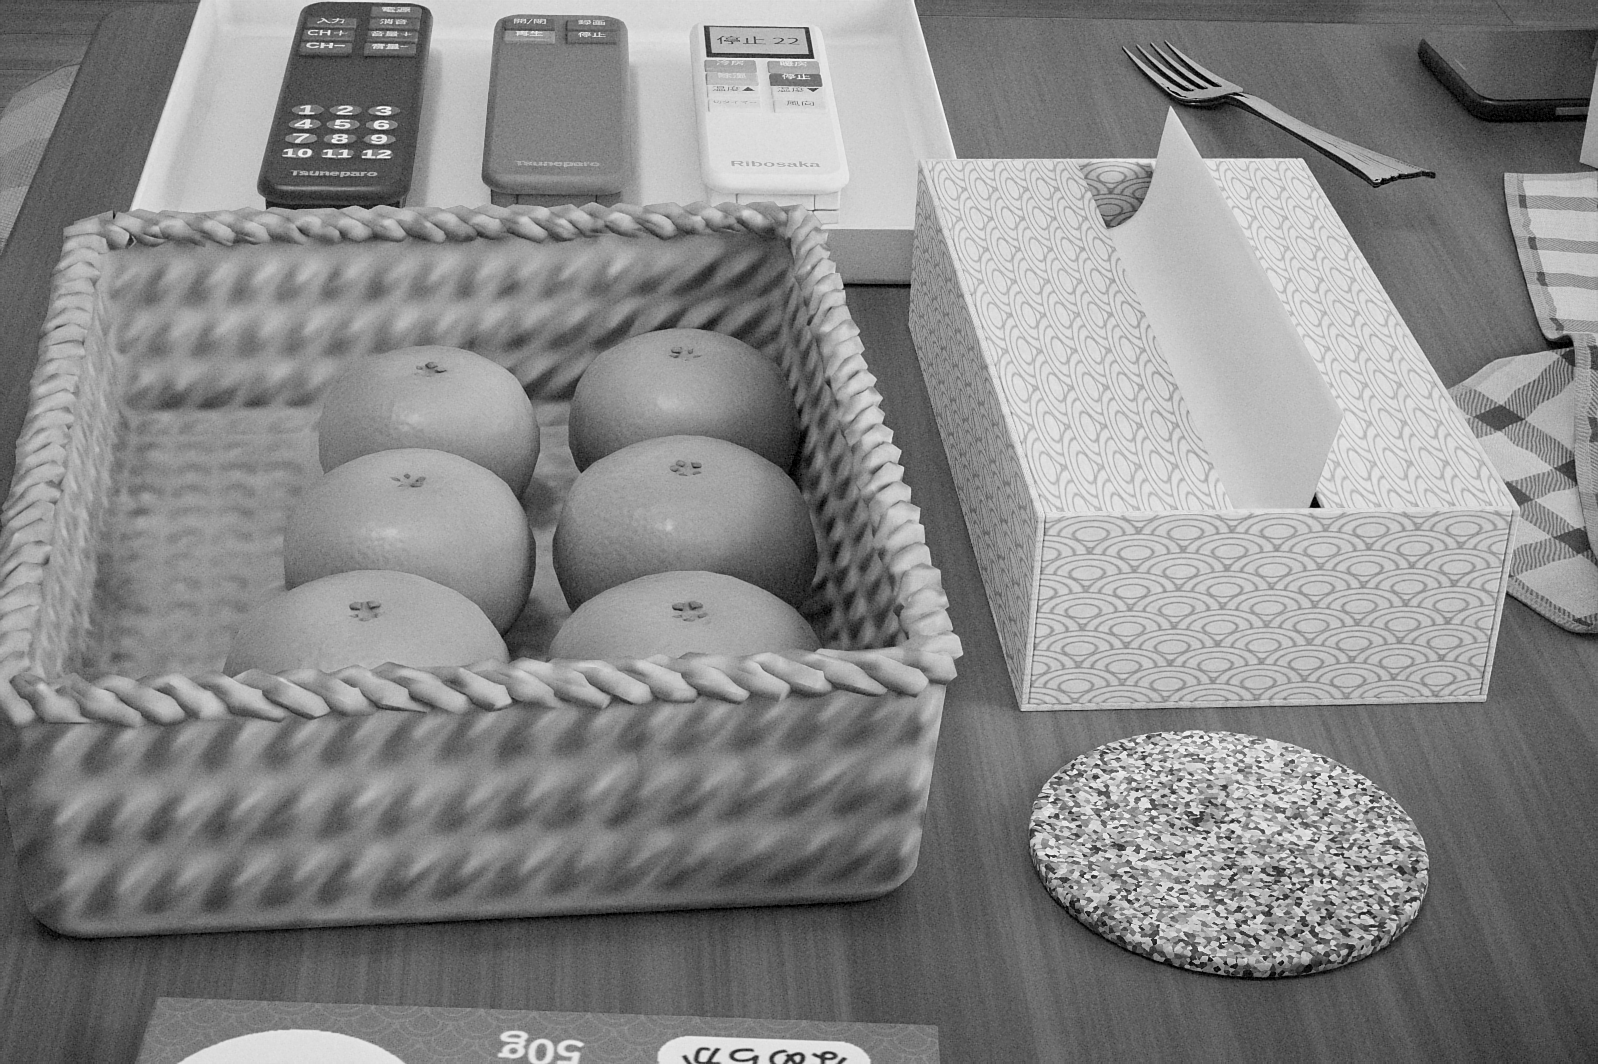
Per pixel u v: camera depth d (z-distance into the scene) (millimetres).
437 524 697
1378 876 663
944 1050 613
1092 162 889
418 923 643
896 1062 590
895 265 929
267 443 815
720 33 1062
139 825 614
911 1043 595
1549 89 1085
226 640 726
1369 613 720
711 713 617
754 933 644
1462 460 730
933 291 858
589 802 626
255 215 801
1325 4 2430
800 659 617
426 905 635
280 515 781
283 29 1102
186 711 598
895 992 628
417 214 806
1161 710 728
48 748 600
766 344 834
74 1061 599
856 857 643
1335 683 730
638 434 758
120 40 1097
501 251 812
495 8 1105
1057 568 706
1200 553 707
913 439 847
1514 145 1060
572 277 818
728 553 699
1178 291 839
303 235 802
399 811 621
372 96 997
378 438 751
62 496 691
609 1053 589
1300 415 731
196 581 750
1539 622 772
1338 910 651
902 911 653
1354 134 1063
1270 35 1149
